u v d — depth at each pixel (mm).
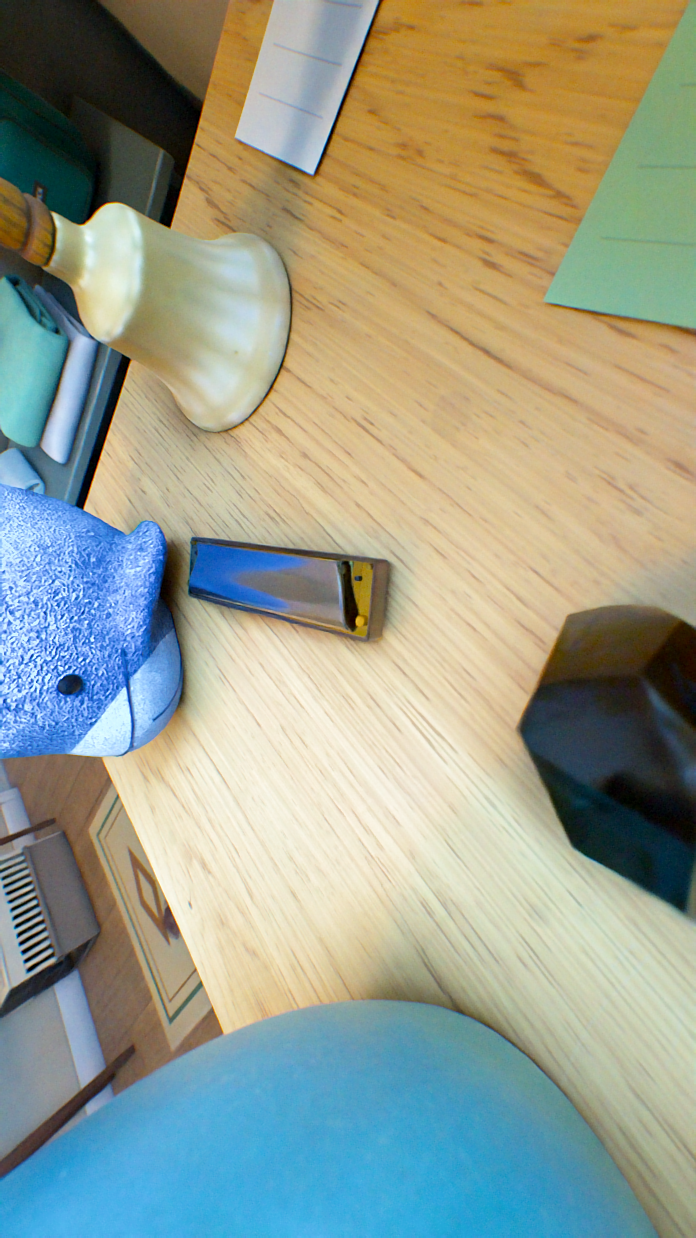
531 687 131
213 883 224
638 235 113
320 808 181
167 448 238
